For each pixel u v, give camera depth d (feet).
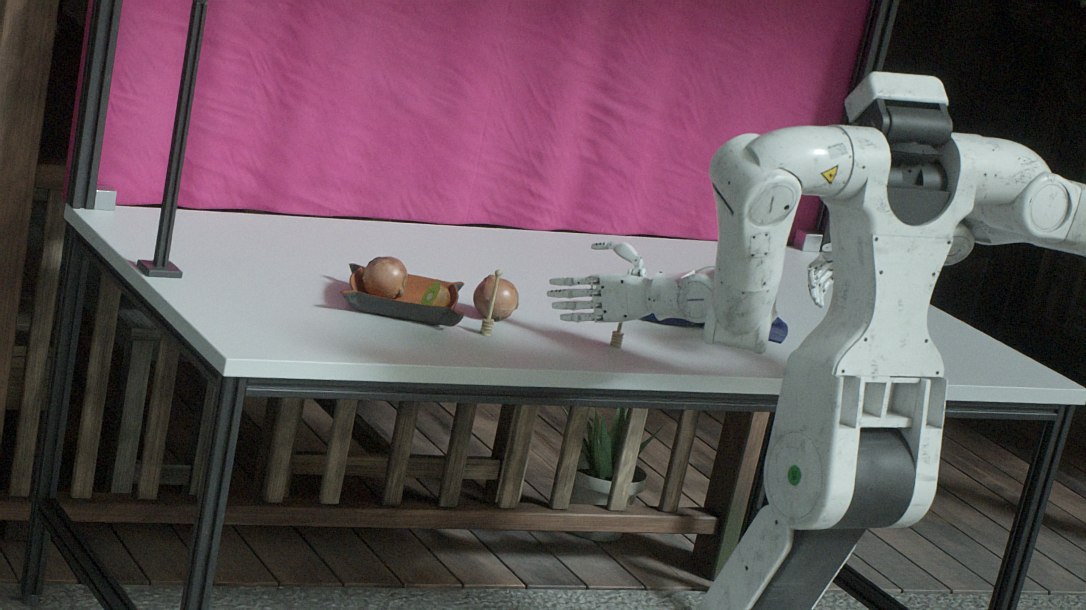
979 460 21.228
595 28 15.340
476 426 19.984
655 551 17.919
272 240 14.452
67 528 14.734
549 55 15.302
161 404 15.774
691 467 19.844
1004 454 21.512
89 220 14.239
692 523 17.352
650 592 17.139
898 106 11.511
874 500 11.679
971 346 14.651
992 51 24.372
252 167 14.962
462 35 15.028
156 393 15.733
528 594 16.756
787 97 16.017
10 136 14.638
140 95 14.464
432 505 16.740
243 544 16.817
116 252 13.704
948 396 13.814
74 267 14.553
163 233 13.334
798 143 11.151
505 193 15.598
